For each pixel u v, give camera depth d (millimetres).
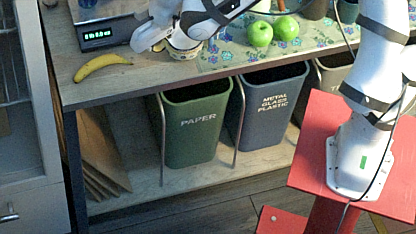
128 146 2877
